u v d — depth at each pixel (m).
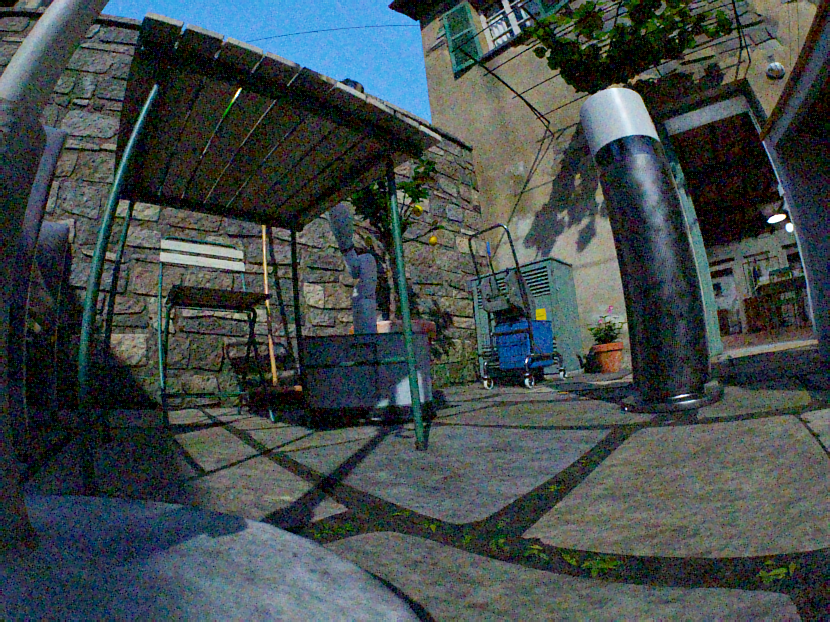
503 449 0.671
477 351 3.244
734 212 4.647
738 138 2.938
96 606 0.069
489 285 2.344
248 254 1.974
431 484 0.496
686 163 3.726
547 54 3.042
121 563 0.112
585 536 0.270
